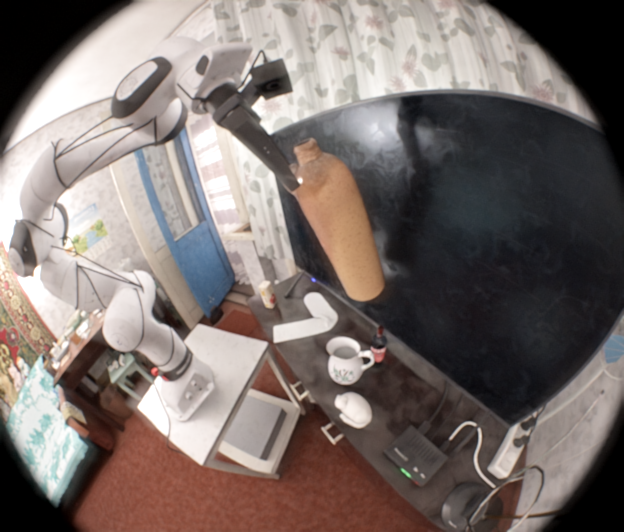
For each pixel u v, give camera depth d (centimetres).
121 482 56.6
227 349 67.1
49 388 55.1
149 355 40.0
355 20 26.8
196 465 83.2
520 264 17.5
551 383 14.0
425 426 35.8
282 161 21.2
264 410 91.6
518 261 17.7
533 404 17.4
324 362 58.7
